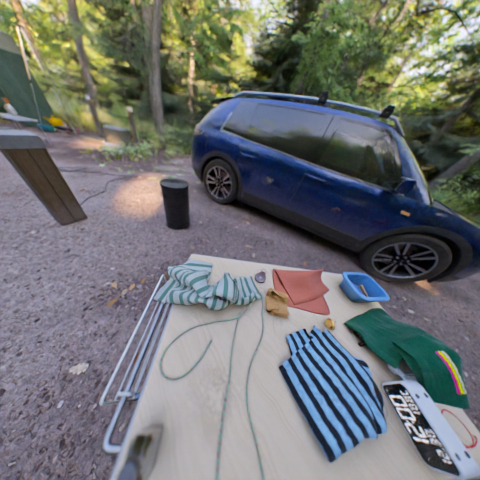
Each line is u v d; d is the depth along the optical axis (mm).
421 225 1368
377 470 272
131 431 253
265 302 506
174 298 423
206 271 512
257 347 391
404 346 377
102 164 2870
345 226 1706
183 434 261
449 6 4895
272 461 258
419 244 1451
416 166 1333
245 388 326
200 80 9657
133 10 3522
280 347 406
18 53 3456
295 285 571
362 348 450
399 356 393
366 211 1528
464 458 255
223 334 402
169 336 373
